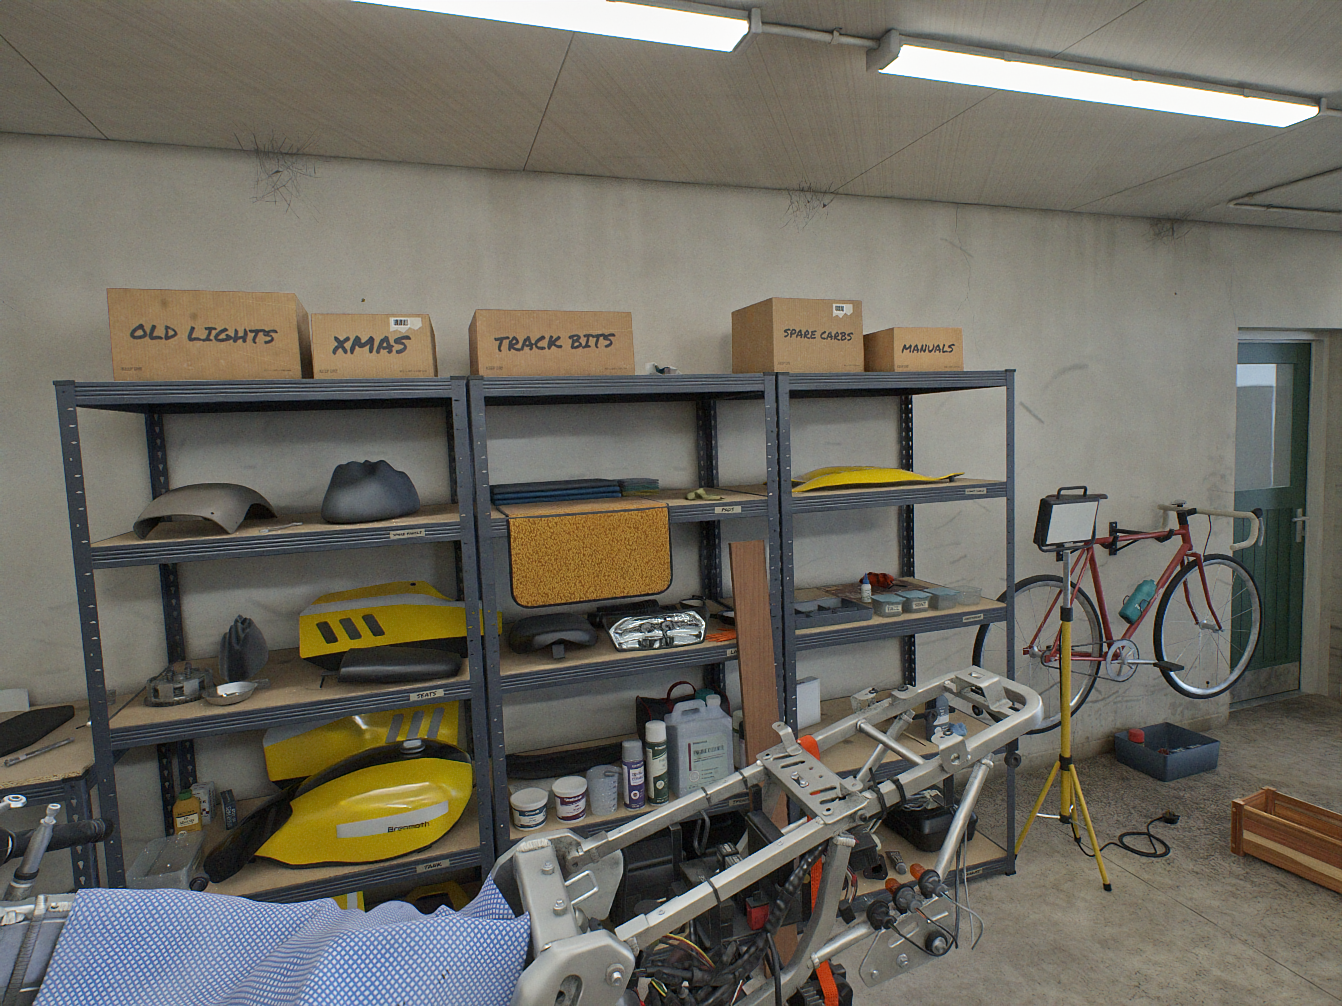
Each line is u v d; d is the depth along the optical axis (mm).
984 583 3303
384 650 2050
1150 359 3529
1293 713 3986
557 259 2611
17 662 2187
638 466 2756
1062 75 1896
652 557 2151
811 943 959
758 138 2351
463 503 1974
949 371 2442
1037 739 3461
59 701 2227
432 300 2488
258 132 2162
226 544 1804
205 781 2366
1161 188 3032
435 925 877
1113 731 3612
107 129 2104
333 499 1984
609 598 2117
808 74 1938
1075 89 1967
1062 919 2420
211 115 2041
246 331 1922
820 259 2939
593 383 2068
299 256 2353
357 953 836
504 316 2104
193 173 2247
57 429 2181
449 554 2560
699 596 2817
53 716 2060
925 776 1019
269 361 1944
